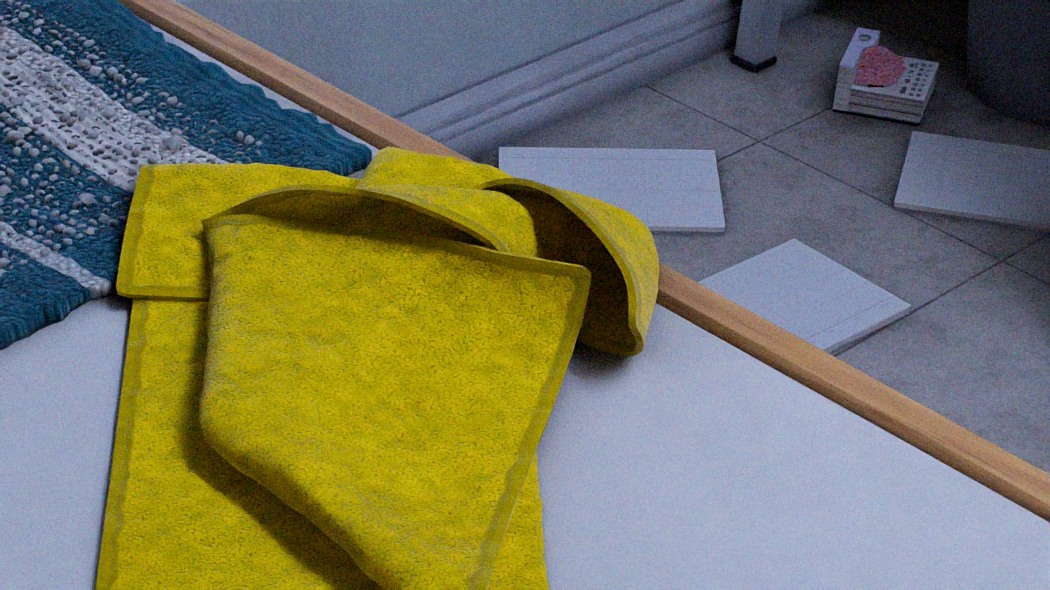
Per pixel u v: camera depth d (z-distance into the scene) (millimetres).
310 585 565
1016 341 2016
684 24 2363
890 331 2025
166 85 757
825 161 2255
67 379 635
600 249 674
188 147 727
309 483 572
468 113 2205
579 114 2318
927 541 586
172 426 615
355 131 747
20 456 607
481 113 2213
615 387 637
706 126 2304
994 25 2261
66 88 758
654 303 648
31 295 658
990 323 2037
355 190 650
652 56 2348
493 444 605
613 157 2233
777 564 578
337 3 1993
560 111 2296
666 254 2117
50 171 715
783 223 2163
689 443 617
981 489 603
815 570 576
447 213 645
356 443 596
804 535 587
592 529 588
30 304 653
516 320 642
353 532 559
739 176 2229
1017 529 590
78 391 630
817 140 2287
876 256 2121
